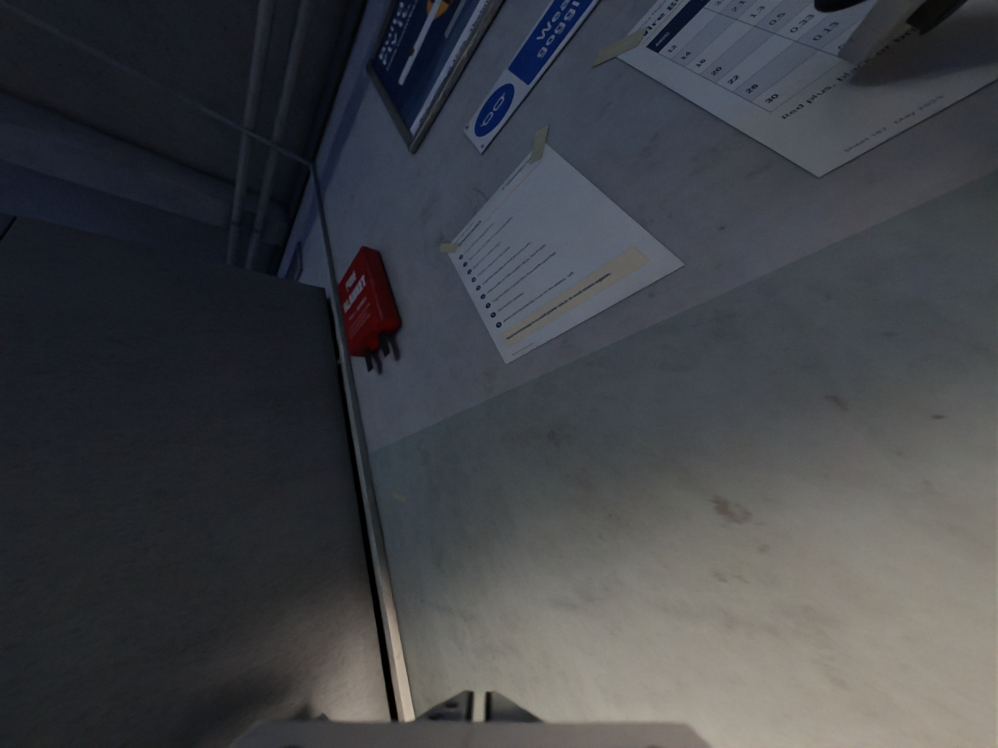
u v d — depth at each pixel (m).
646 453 0.217
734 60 0.197
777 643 0.162
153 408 0.440
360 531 0.521
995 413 0.123
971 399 0.127
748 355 0.180
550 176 0.302
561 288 0.281
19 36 0.832
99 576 0.326
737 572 0.176
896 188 0.145
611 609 0.227
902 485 0.137
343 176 0.856
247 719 0.333
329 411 0.618
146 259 0.563
